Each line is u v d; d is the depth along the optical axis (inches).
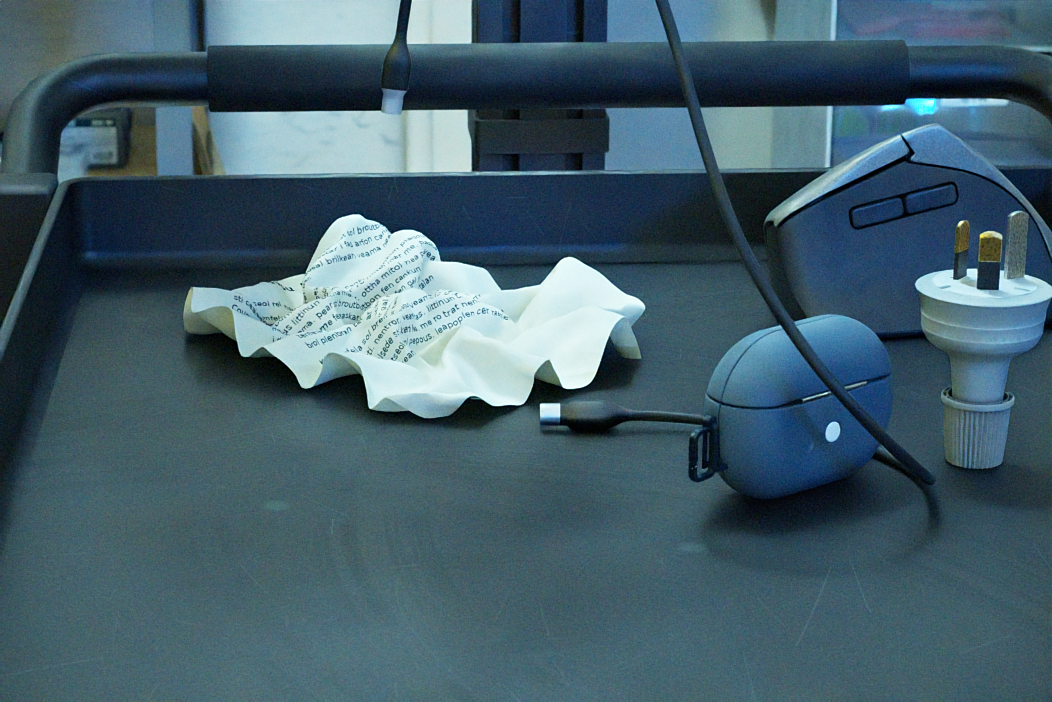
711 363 32.79
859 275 34.03
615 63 39.18
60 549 26.36
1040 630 24.52
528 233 37.61
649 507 27.69
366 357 31.30
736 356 27.28
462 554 26.31
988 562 26.21
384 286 34.31
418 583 25.54
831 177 33.86
